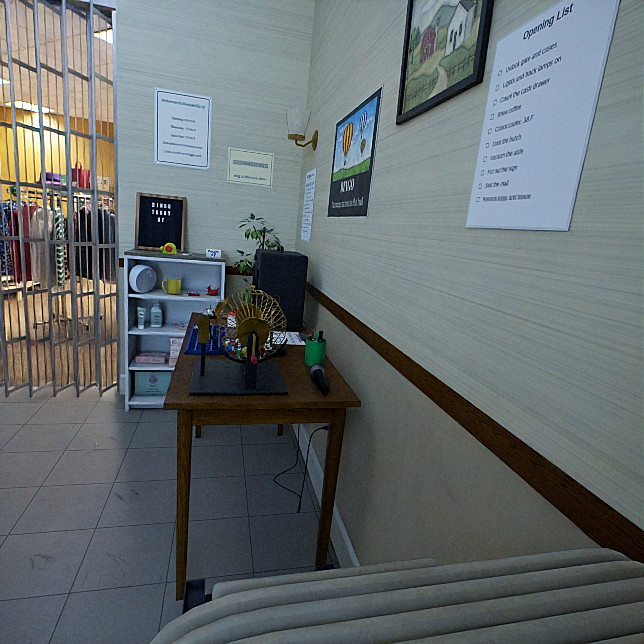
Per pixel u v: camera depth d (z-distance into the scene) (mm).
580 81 614
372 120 1474
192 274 2786
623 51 552
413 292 1119
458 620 250
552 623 246
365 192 1515
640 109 526
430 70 1061
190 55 2503
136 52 2436
